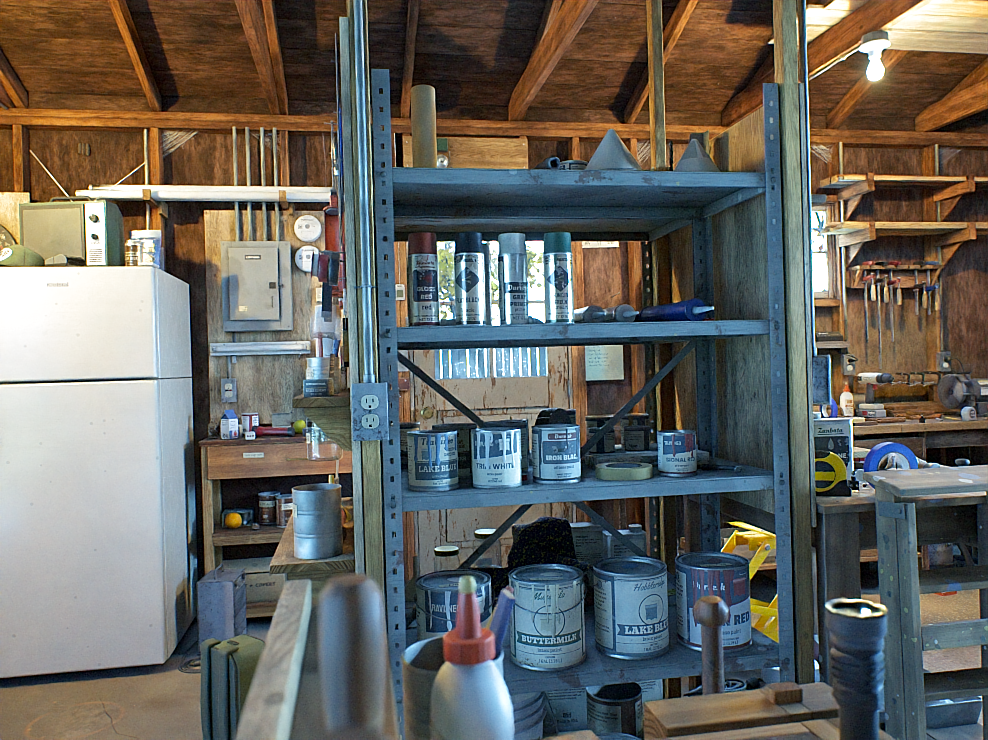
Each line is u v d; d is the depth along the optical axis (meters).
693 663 1.742
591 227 2.410
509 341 2.046
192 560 3.705
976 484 1.706
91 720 2.728
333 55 3.742
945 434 3.908
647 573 1.775
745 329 1.766
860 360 4.590
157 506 3.126
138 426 3.114
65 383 3.071
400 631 1.626
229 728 2.348
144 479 3.117
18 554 3.037
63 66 3.663
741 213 2.056
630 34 3.781
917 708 1.640
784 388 1.778
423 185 1.788
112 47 3.575
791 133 1.773
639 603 1.761
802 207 1.779
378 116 1.622
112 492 3.097
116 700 2.889
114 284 3.100
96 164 3.869
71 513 3.070
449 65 3.876
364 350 1.585
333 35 3.618
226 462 3.570
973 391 4.139
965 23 3.416
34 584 3.046
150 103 3.823
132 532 3.109
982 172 4.736
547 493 1.685
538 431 1.753
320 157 4.057
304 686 0.440
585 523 2.421
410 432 1.736
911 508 1.683
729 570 1.786
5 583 3.028
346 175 1.601
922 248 4.664
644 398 4.358
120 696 2.924
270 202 4.012
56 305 3.063
